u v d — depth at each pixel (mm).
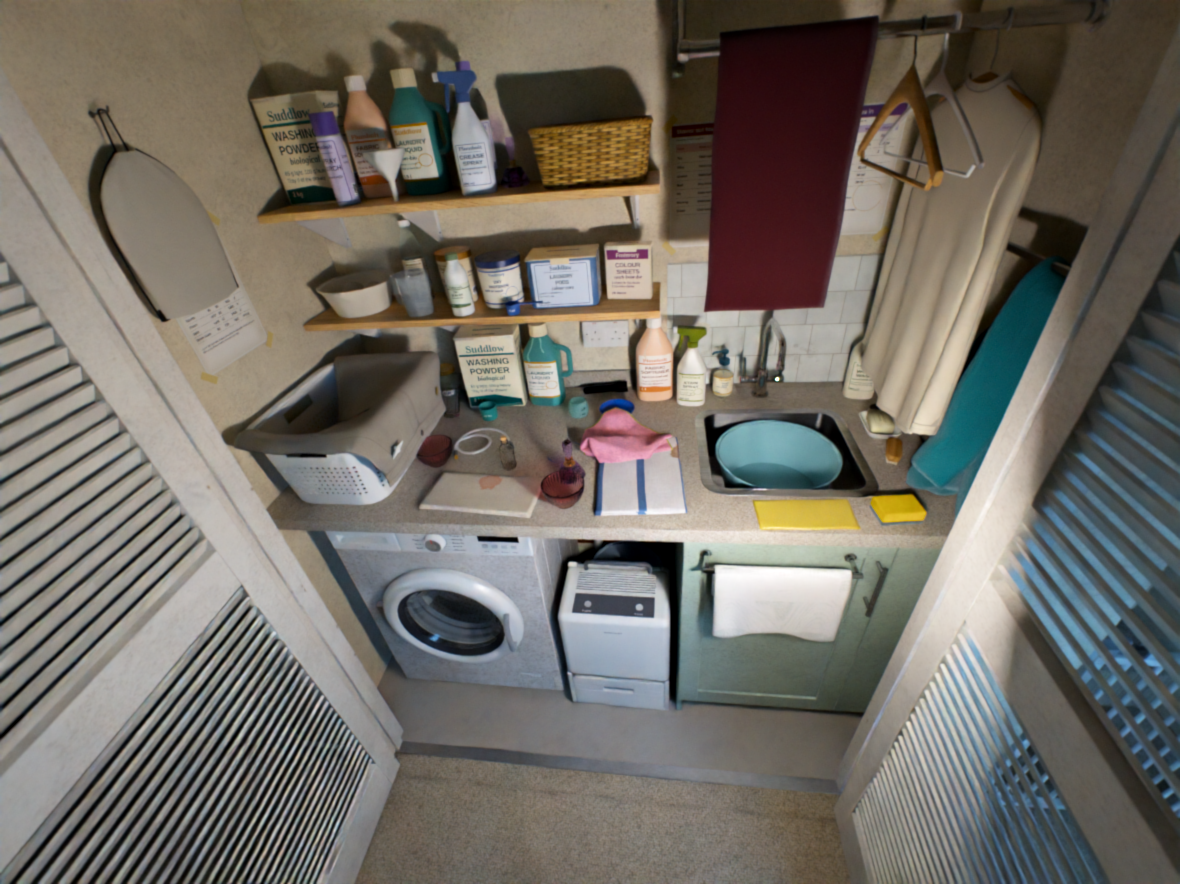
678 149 1292
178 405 889
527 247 1486
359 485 1239
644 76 1212
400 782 1560
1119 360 533
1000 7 1004
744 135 902
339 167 1218
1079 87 813
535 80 1243
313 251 1496
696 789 1478
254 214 1275
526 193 1176
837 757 1514
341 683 1303
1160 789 1366
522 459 1402
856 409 1468
